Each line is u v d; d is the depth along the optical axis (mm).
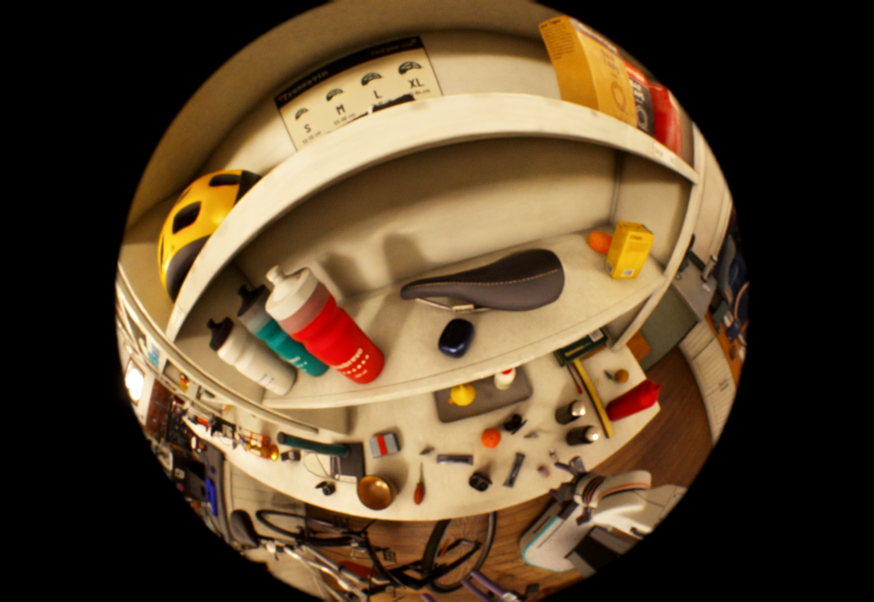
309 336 170
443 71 144
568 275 309
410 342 305
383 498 342
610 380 408
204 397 314
